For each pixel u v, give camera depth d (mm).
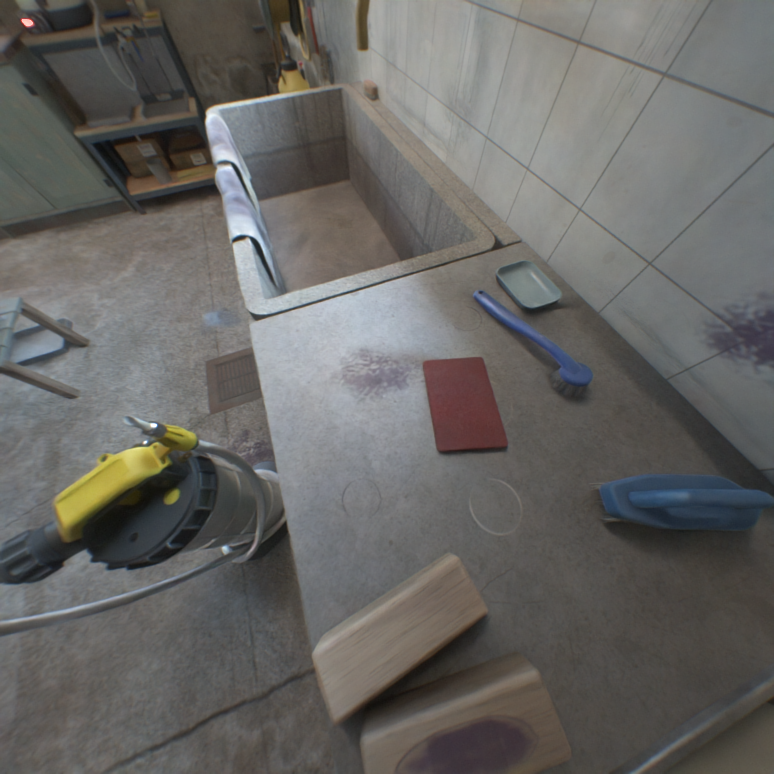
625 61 333
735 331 321
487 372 418
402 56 743
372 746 212
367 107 906
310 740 820
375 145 890
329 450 368
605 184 396
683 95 299
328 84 1415
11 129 1625
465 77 568
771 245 278
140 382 1431
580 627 276
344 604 290
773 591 285
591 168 406
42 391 1422
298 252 1028
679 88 300
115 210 2153
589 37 358
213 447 631
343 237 1063
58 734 841
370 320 473
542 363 423
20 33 1584
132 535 541
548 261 528
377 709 242
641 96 330
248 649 922
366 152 979
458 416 375
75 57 1633
